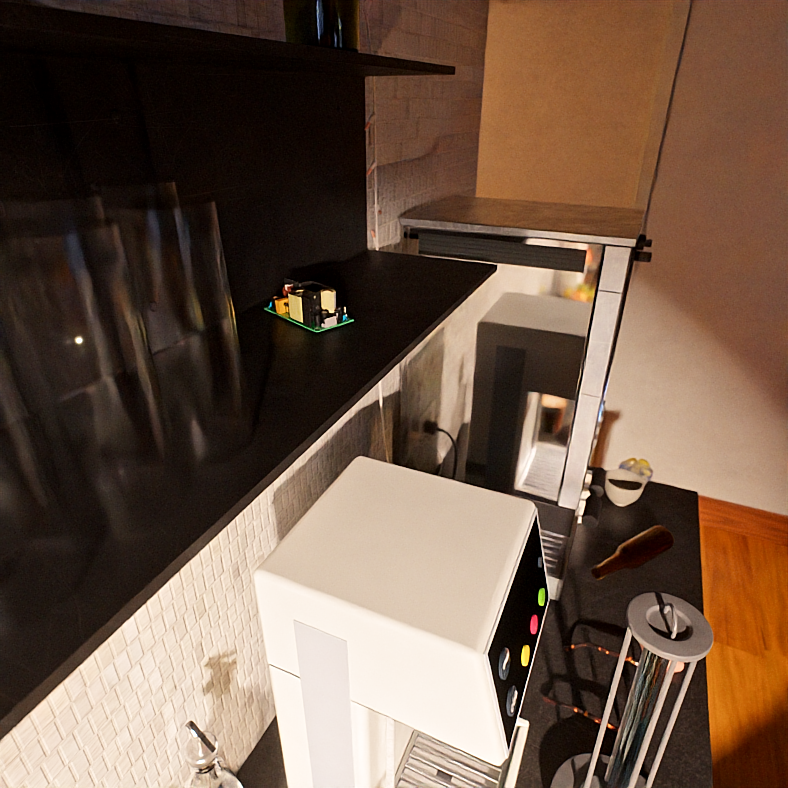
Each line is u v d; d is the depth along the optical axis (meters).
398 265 0.816
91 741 0.568
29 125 0.387
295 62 0.486
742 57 1.883
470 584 0.582
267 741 0.905
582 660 1.037
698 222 2.143
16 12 0.246
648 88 2.102
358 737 0.656
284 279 0.645
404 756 0.847
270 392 0.465
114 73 0.437
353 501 0.701
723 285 2.201
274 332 0.583
